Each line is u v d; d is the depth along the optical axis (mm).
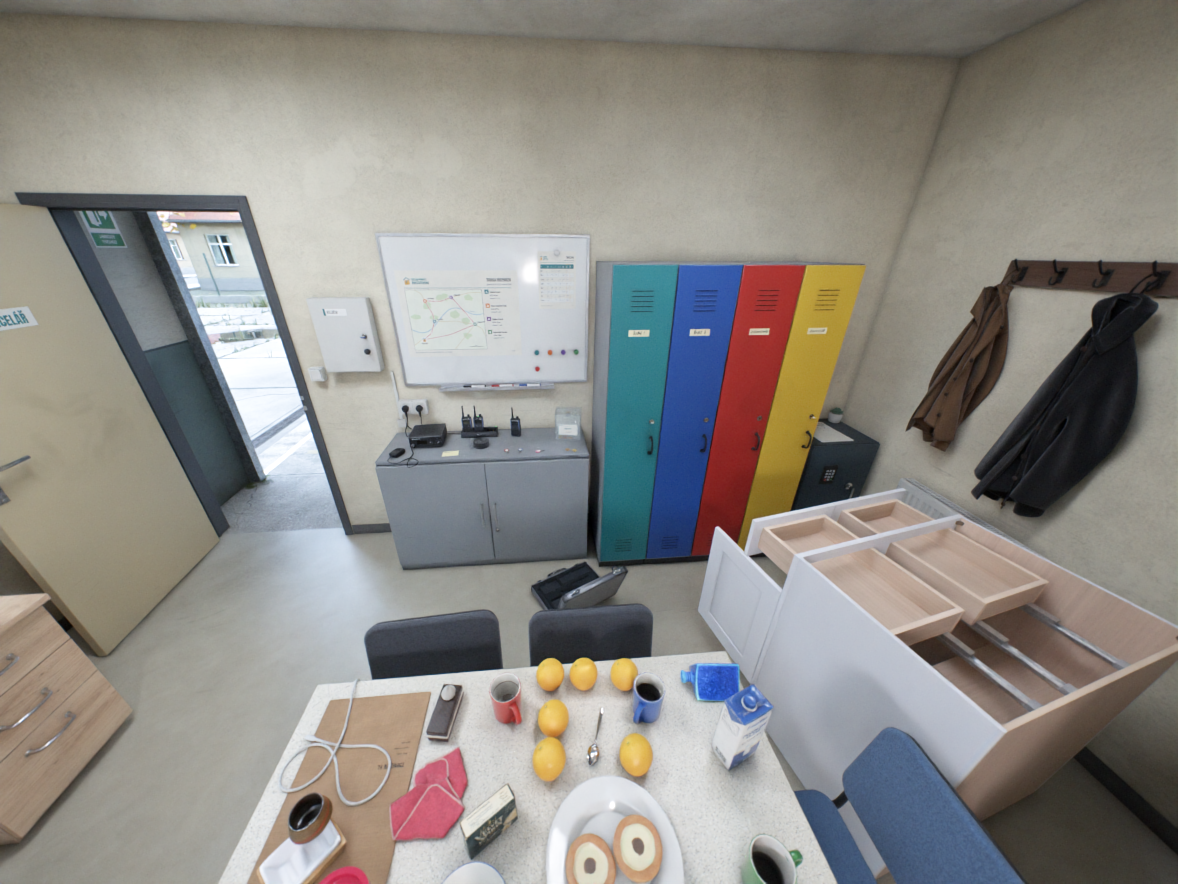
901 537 1529
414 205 1981
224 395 3117
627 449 2134
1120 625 1230
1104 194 1453
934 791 863
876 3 1493
